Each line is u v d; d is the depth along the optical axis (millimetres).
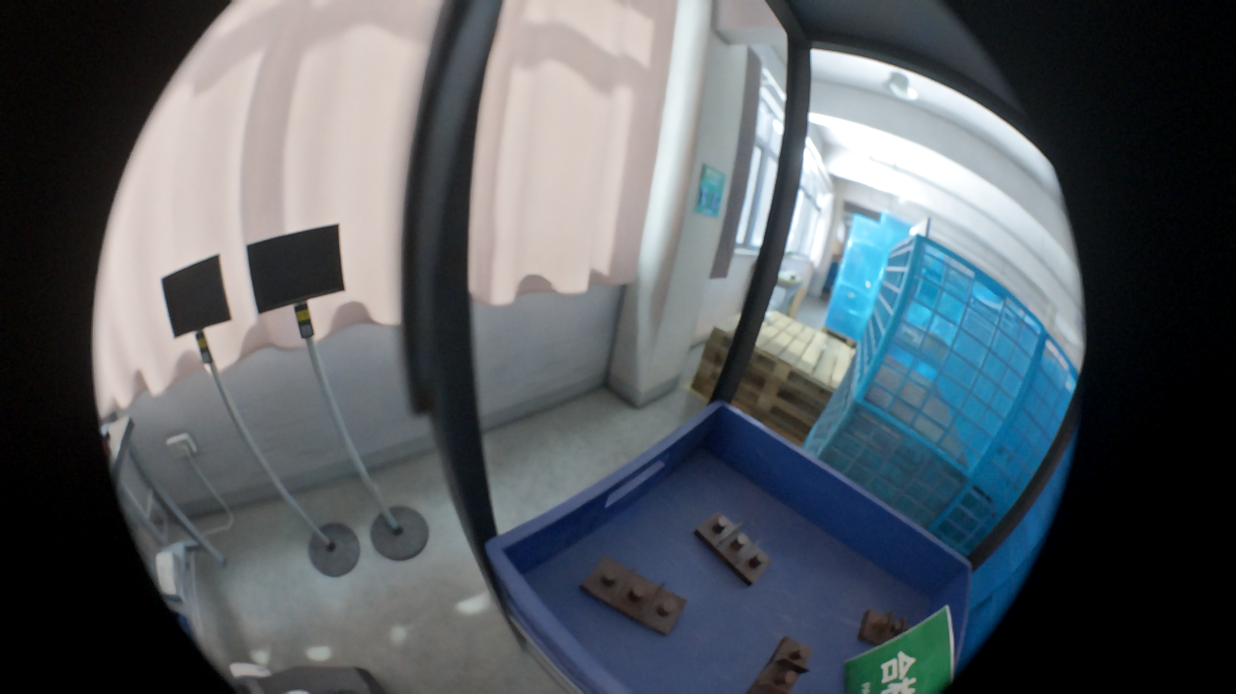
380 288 768
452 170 101
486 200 877
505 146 799
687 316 1797
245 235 431
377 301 785
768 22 656
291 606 421
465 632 647
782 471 379
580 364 1810
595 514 309
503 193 877
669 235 1444
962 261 284
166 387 245
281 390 738
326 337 702
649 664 184
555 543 280
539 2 547
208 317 299
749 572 271
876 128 1590
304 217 522
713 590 263
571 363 1754
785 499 377
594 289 1614
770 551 305
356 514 918
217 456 522
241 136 279
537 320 1455
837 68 1407
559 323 1558
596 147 997
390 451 1182
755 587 260
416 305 75
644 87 1018
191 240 251
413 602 688
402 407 1151
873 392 586
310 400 841
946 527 316
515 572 198
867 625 150
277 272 407
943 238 3321
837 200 5311
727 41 936
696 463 455
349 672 281
